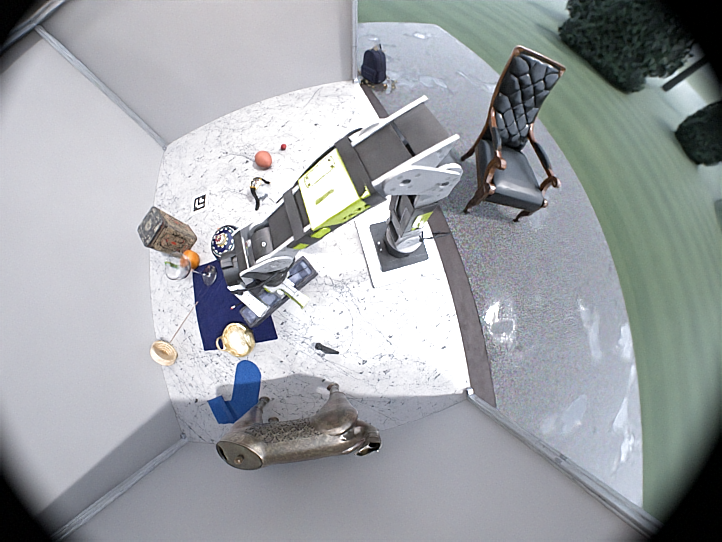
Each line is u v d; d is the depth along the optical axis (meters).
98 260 0.381
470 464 0.261
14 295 0.148
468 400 0.504
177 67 0.444
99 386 0.282
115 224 0.462
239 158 0.702
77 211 0.316
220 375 0.541
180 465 0.339
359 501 0.246
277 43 0.523
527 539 0.093
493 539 0.111
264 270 0.298
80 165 0.316
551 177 1.033
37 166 0.196
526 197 1.152
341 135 0.710
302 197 0.238
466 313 1.438
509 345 1.363
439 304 0.583
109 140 0.415
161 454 0.355
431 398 0.523
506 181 1.146
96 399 0.260
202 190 0.678
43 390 0.156
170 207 0.670
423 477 0.272
